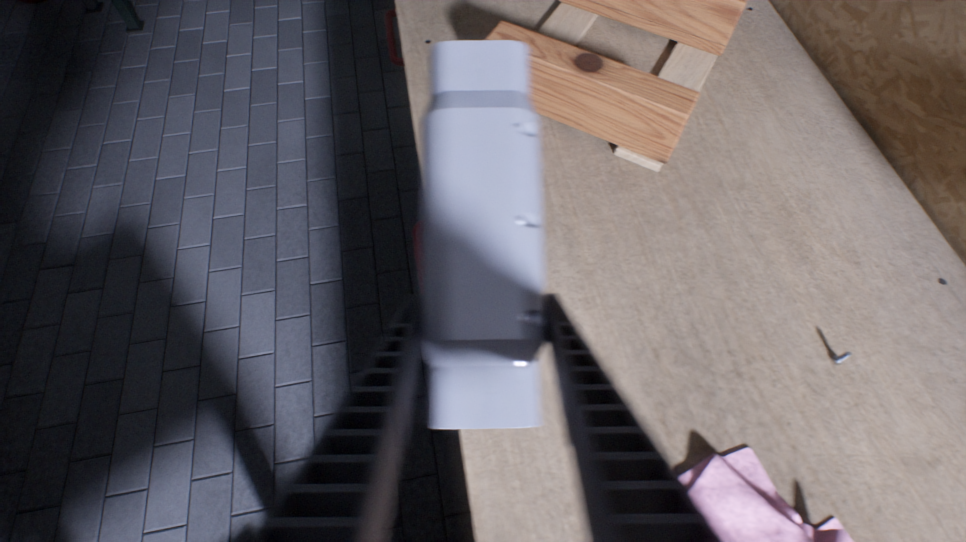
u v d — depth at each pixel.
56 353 1.445
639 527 0.110
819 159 0.674
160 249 1.620
